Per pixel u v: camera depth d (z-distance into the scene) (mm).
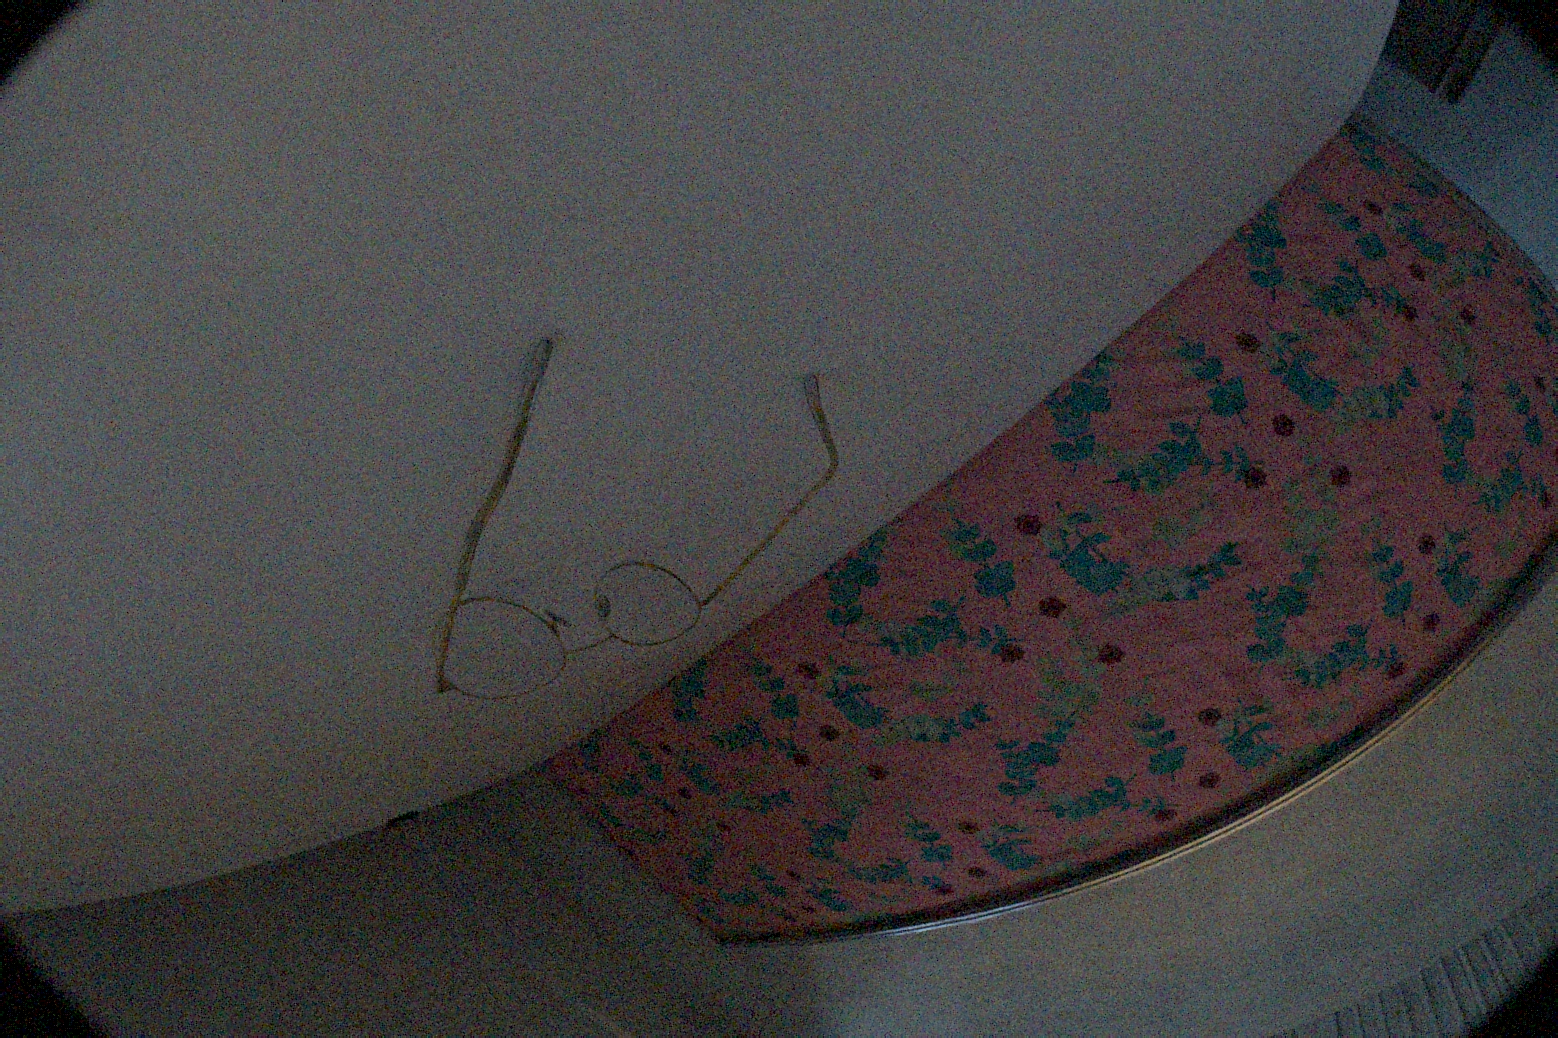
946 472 516
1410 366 278
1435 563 274
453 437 105
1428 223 212
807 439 231
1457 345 234
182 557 68
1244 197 274
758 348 147
